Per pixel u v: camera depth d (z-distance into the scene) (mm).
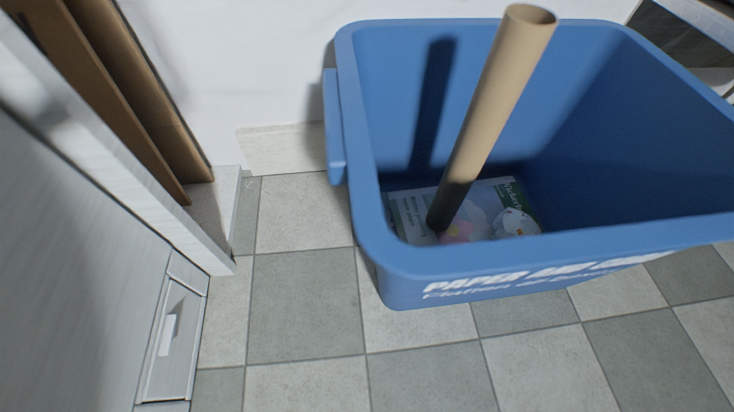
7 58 133
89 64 277
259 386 335
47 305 166
